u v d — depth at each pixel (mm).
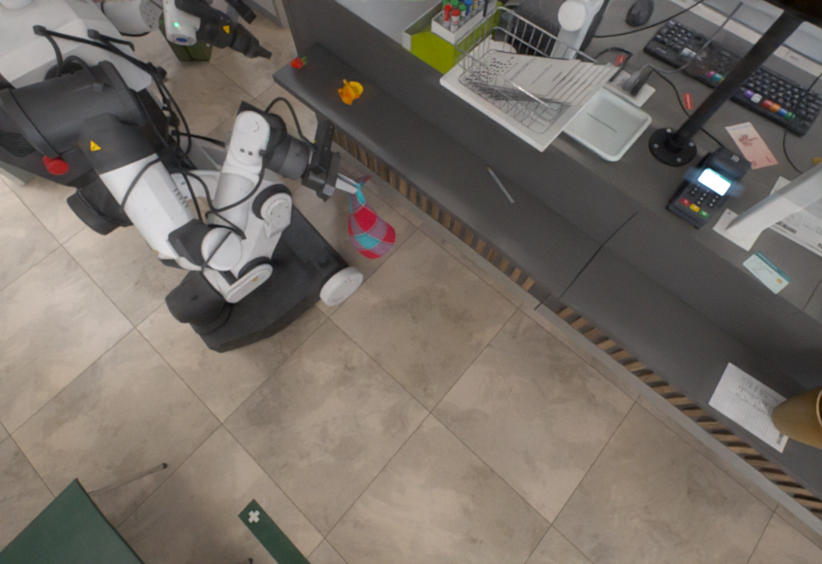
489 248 1604
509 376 1700
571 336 1661
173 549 1487
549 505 1534
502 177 1194
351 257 1890
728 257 875
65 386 1690
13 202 1997
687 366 1002
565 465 1582
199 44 2189
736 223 860
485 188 1181
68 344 1751
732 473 1571
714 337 1027
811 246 882
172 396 1675
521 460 1588
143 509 1532
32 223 1956
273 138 840
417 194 1699
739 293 915
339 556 1478
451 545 1489
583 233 1130
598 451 1599
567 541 1493
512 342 1750
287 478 1568
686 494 1546
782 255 877
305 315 1794
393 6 1145
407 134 1249
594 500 1539
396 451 1600
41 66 612
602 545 1488
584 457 1591
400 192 1775
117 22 983
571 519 1518
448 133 1240
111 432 1627
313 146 823
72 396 1676
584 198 1037
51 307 1809
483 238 1136
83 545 1105
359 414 1649
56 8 626
